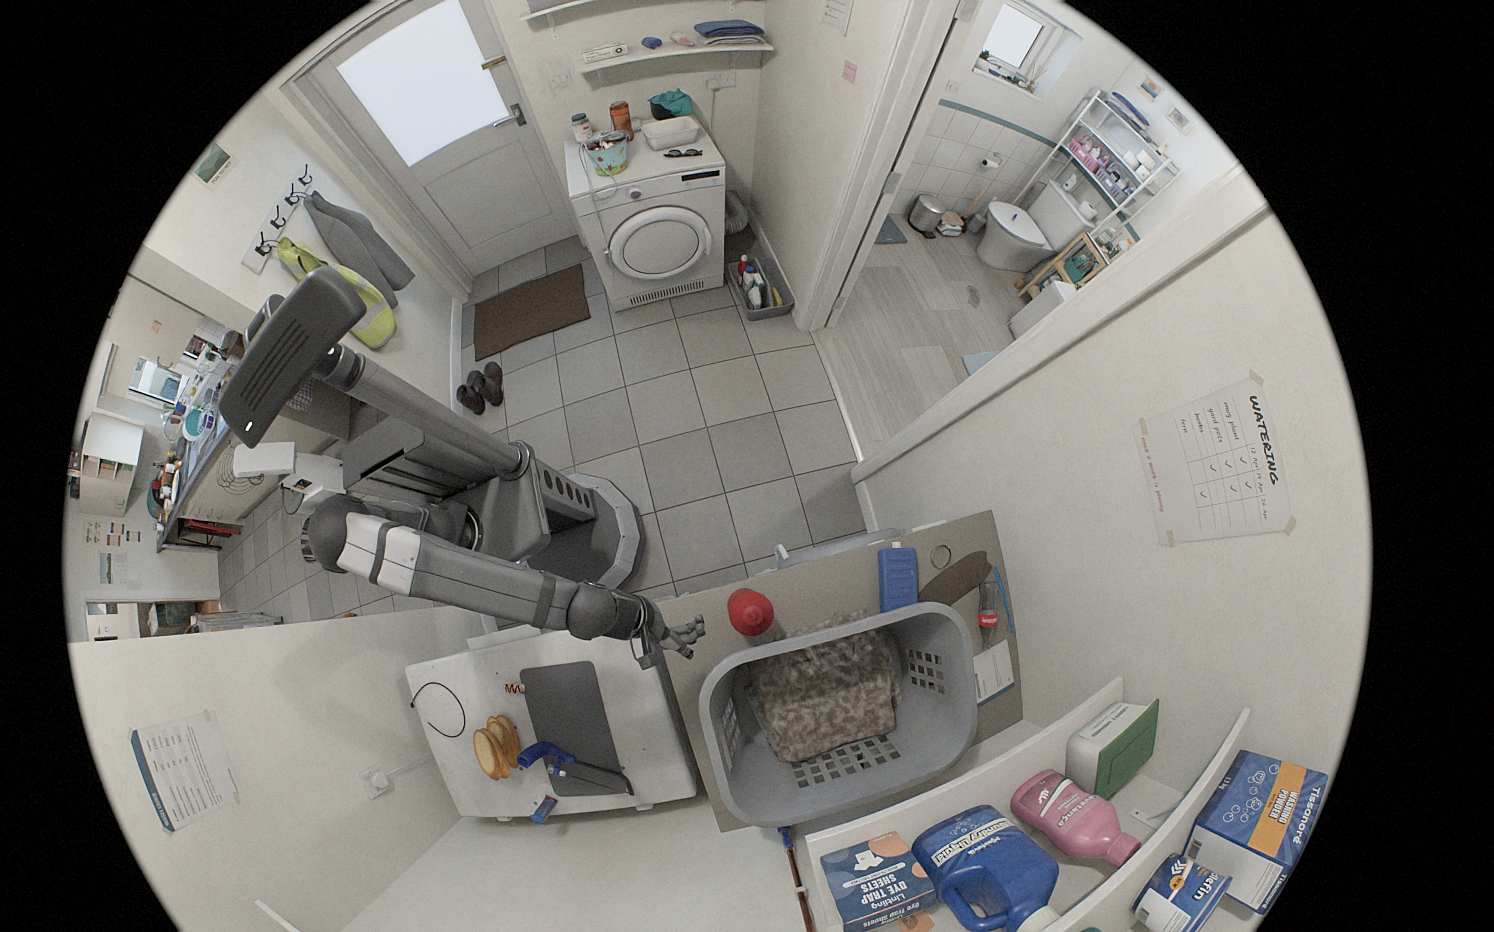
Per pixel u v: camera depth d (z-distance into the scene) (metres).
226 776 0.277
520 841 0.919
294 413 1.322
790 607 0.885
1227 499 0.227
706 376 1.829
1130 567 0.471
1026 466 0.719
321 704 0.678
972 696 0.638
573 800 0.925
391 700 0.973
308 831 0.448
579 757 0.926
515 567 0.437
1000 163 1.167
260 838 0.290
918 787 0.802
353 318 0.210
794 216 1.340
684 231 1.327
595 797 0.925
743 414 1.821
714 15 0.465
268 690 0.507
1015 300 1.855
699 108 1.014
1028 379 0.622
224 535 1.748
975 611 0.883
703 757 0.873
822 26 0.375
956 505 1.058
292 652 0.626
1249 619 0.192
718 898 0.619
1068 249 1.238
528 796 0.925
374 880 0.564
